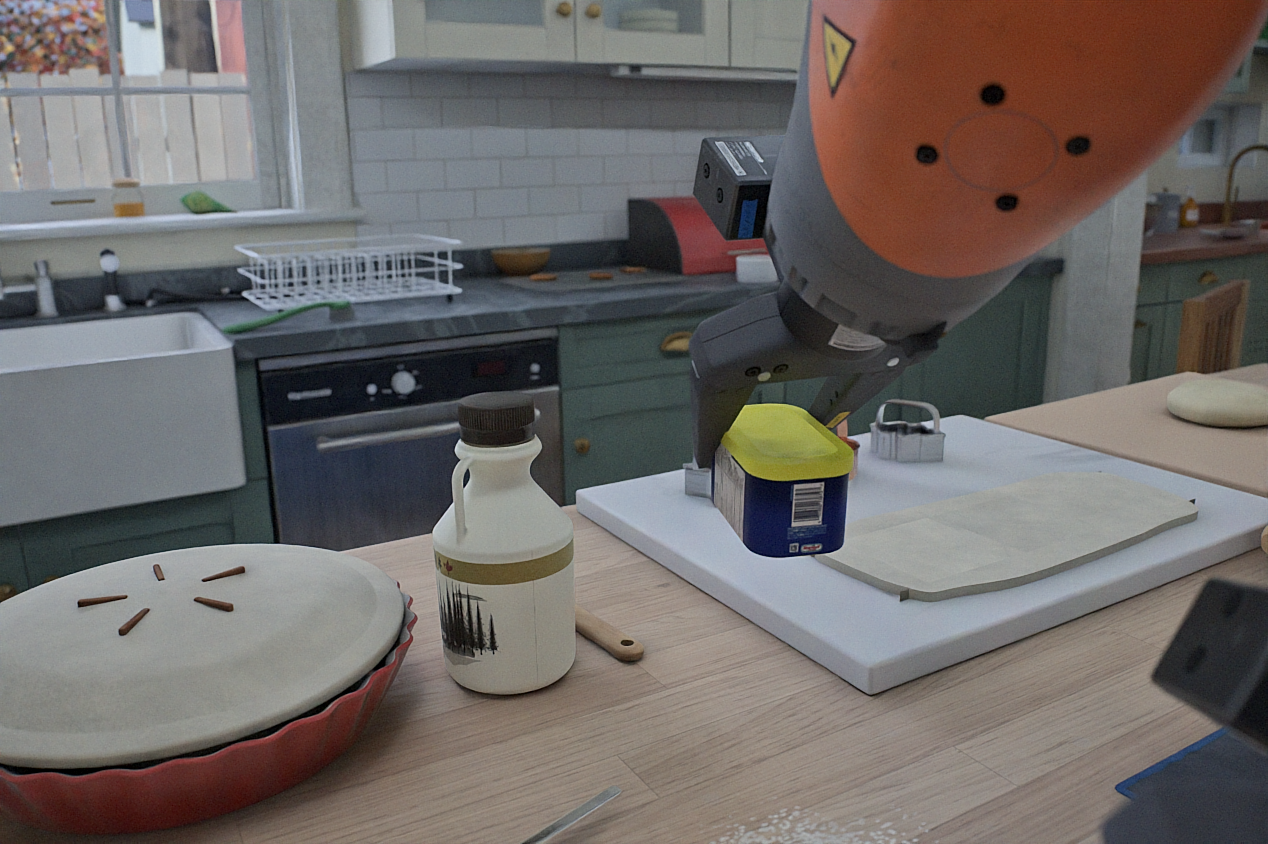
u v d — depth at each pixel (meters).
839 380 0.509
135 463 1.690
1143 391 1.162
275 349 1.786
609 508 0.801
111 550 1.756
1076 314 2.782
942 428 1.013
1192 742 0.498
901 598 0.623
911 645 0.567
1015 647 0.603
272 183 2.425
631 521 0.771
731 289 2.255
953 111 0.280
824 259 0.365
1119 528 0.716
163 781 0.423
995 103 0.271
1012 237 0.321
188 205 2.242
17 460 1.596
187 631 0.487
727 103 2.870
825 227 0.355
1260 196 4.365
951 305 0.366
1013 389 2.878
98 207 2.245
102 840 0.439
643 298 2.145
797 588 0.646
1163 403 1.105
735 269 2.573
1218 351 2.192
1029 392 2.904
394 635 0.522
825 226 0.354
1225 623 0.230
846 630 0.587
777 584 0.653
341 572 0.581
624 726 0.529
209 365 1.715
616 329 2.169
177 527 1.799
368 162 2.404
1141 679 0.561
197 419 1.725
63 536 1.704
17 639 0.484
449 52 2.125
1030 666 0.580
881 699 0.549
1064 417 1.054
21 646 0.477
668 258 2.522
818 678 0.573
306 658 0.483
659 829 0.446
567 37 2.249
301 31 2.254
